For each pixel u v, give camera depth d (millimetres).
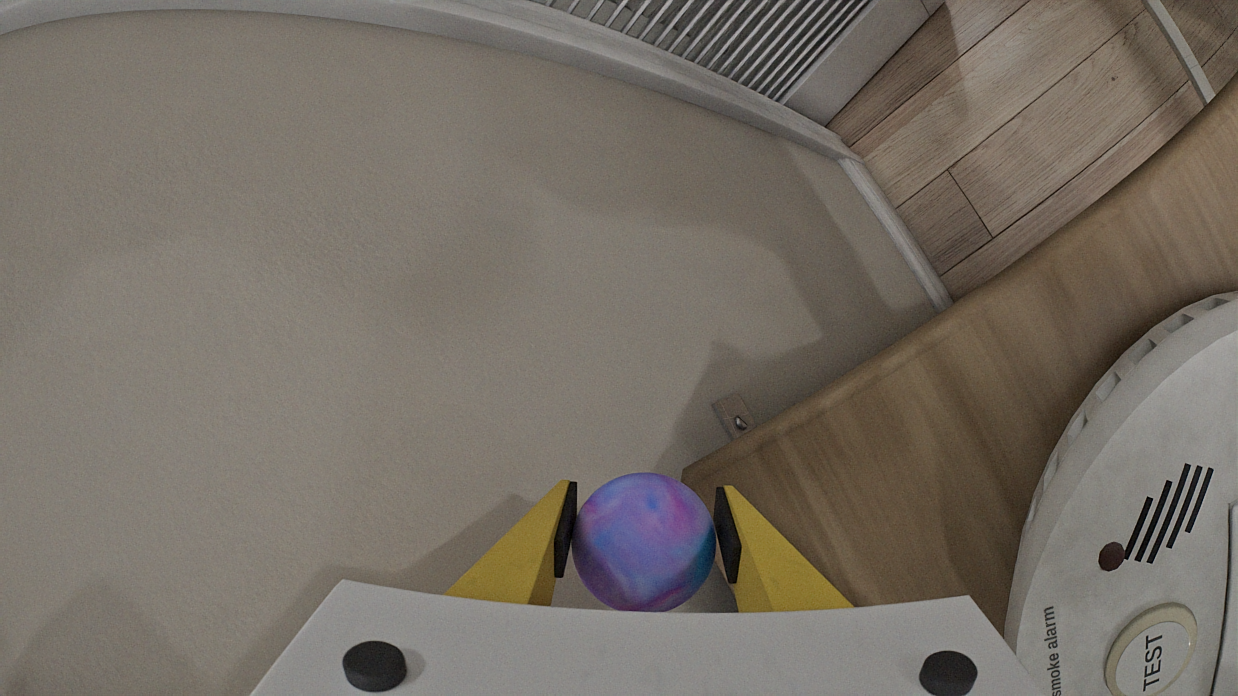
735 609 222
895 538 154
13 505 81
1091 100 585
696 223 370
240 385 145
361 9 255
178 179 157
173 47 174
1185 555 68
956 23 703
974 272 778
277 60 211
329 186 200
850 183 769
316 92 218
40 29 121
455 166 251
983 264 766
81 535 94
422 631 53
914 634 52
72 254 119
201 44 185
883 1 634
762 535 121
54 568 84
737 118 561
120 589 96
